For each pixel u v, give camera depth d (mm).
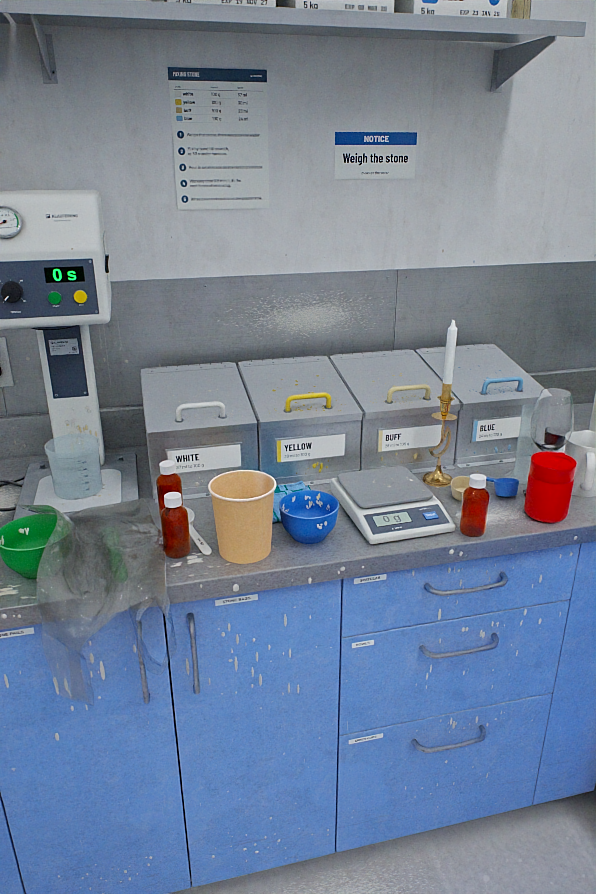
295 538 1239
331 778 1430
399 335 1752
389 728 1415
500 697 1462
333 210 1593
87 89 1379
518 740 1531
